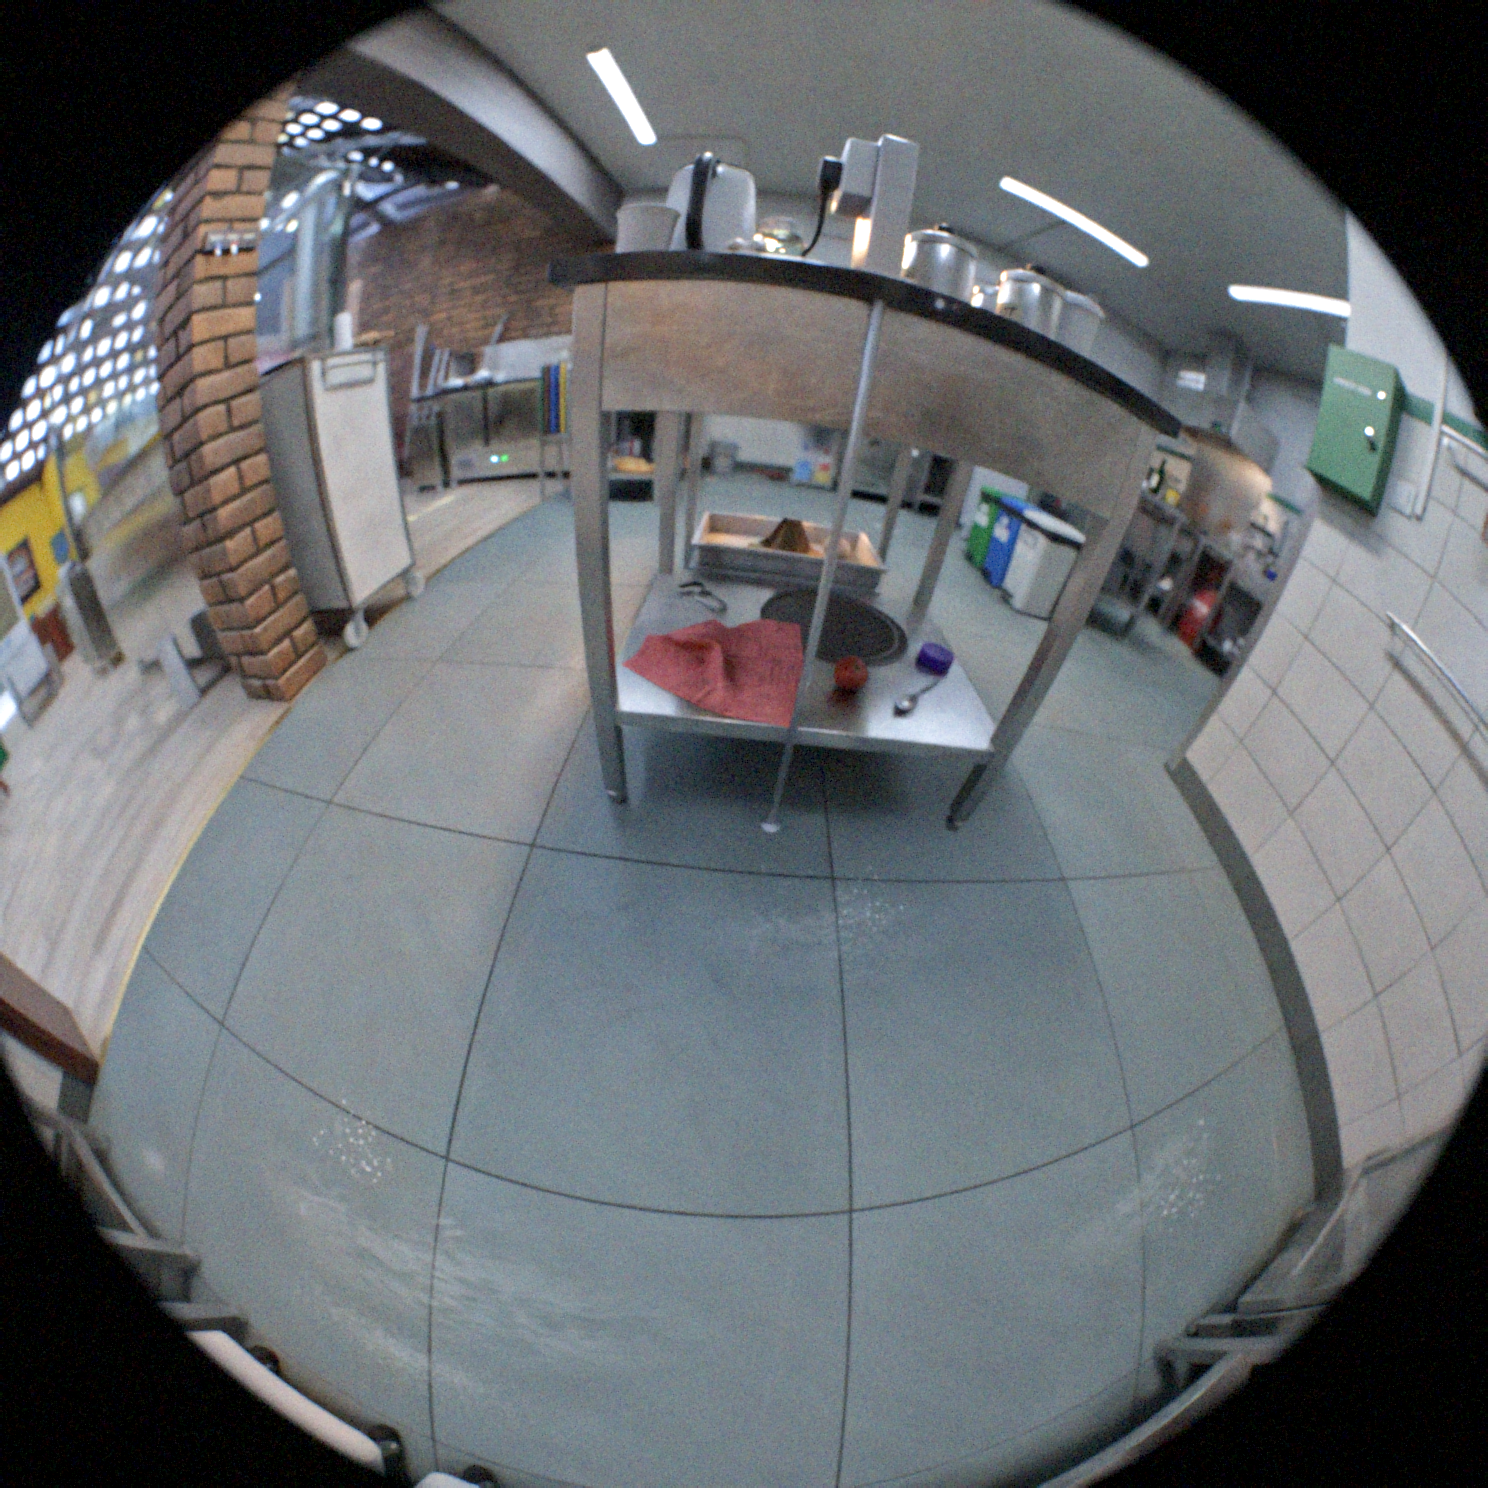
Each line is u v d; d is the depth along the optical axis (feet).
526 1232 1.051
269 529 2.344
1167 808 3.420
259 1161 0.697
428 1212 0.969
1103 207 2.395
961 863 2.794
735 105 2.408
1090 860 2.877
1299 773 2.021
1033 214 3.870
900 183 0.665
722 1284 1.010
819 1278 1.041
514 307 8.101
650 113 2.533
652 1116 1.583
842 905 2.510
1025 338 0.983
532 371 9.577
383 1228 0.806
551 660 3.949
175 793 2.006
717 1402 0.494
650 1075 1.726
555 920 2.233
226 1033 1.091
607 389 1.287
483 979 1.908
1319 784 1.770
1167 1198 0.944
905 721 2.561
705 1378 0.605
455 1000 1.788
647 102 2.173
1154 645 7.212
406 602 4.676
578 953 2.121
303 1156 0.874
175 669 2.463
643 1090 1.668
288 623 2.917
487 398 8.236
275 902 1.808
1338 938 1.247
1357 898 1.144
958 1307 0.833
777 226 1.323
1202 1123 1.231
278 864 1.995
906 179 0.647
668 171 4.948
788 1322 0.865
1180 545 7.490
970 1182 1.350
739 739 3.439
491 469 9.669
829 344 1.165
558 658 3.981
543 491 8.006
